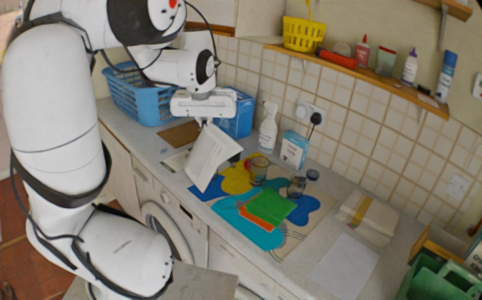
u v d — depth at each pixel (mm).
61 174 210
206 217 845
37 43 156
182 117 1428
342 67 725
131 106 1296
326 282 635
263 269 710
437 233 632
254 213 850
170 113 1336
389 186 912
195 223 971
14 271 1240
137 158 1205
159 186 1107
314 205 912
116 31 209
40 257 1428
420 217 824
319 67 986
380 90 826
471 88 539
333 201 934
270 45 892
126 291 280
